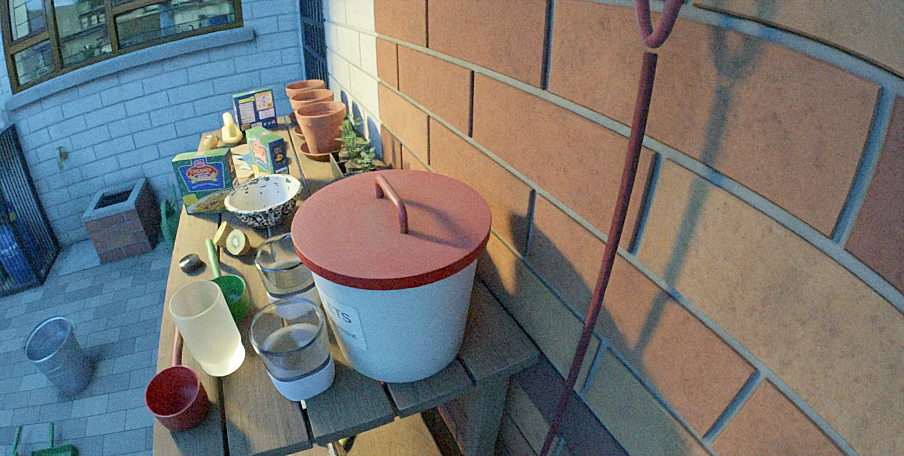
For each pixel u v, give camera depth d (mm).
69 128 1812
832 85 146
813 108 161
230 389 438
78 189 1996
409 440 930
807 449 177
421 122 719
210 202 782
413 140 778
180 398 413
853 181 146
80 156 1922
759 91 193
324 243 390
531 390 555
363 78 1027
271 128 1247
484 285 614
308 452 885
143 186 2119
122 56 1814
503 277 565
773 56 177
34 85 1568
